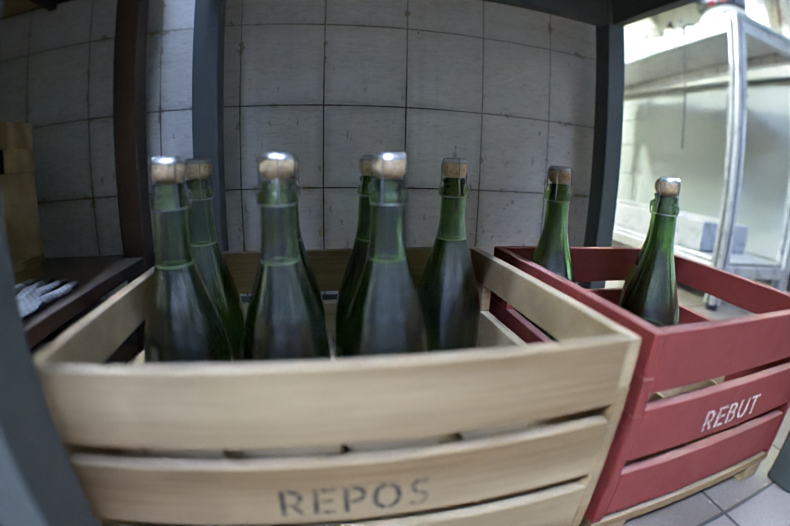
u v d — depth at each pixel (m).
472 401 0.236
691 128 1.542
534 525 0.287
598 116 0.716
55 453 0.179
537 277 0.436
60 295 0.401
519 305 0.411
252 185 0.700
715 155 1.424
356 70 0.671
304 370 0.211
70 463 0.202
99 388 0.193
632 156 1.988
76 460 0.205
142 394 0.198
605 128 0.699
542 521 0.288
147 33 0.589
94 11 0.554
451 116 0.720
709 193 1.486
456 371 0.227
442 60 0.688
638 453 0.290
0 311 0.148
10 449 0.141
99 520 0.226
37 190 0.626
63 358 0.218
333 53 0.657
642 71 1.475
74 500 0.187
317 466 0.231
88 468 0.205
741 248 1.084
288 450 0.349
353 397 0.220
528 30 0.691
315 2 0.624
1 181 0.398
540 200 0.794
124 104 0.556
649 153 1.852
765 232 1.202
